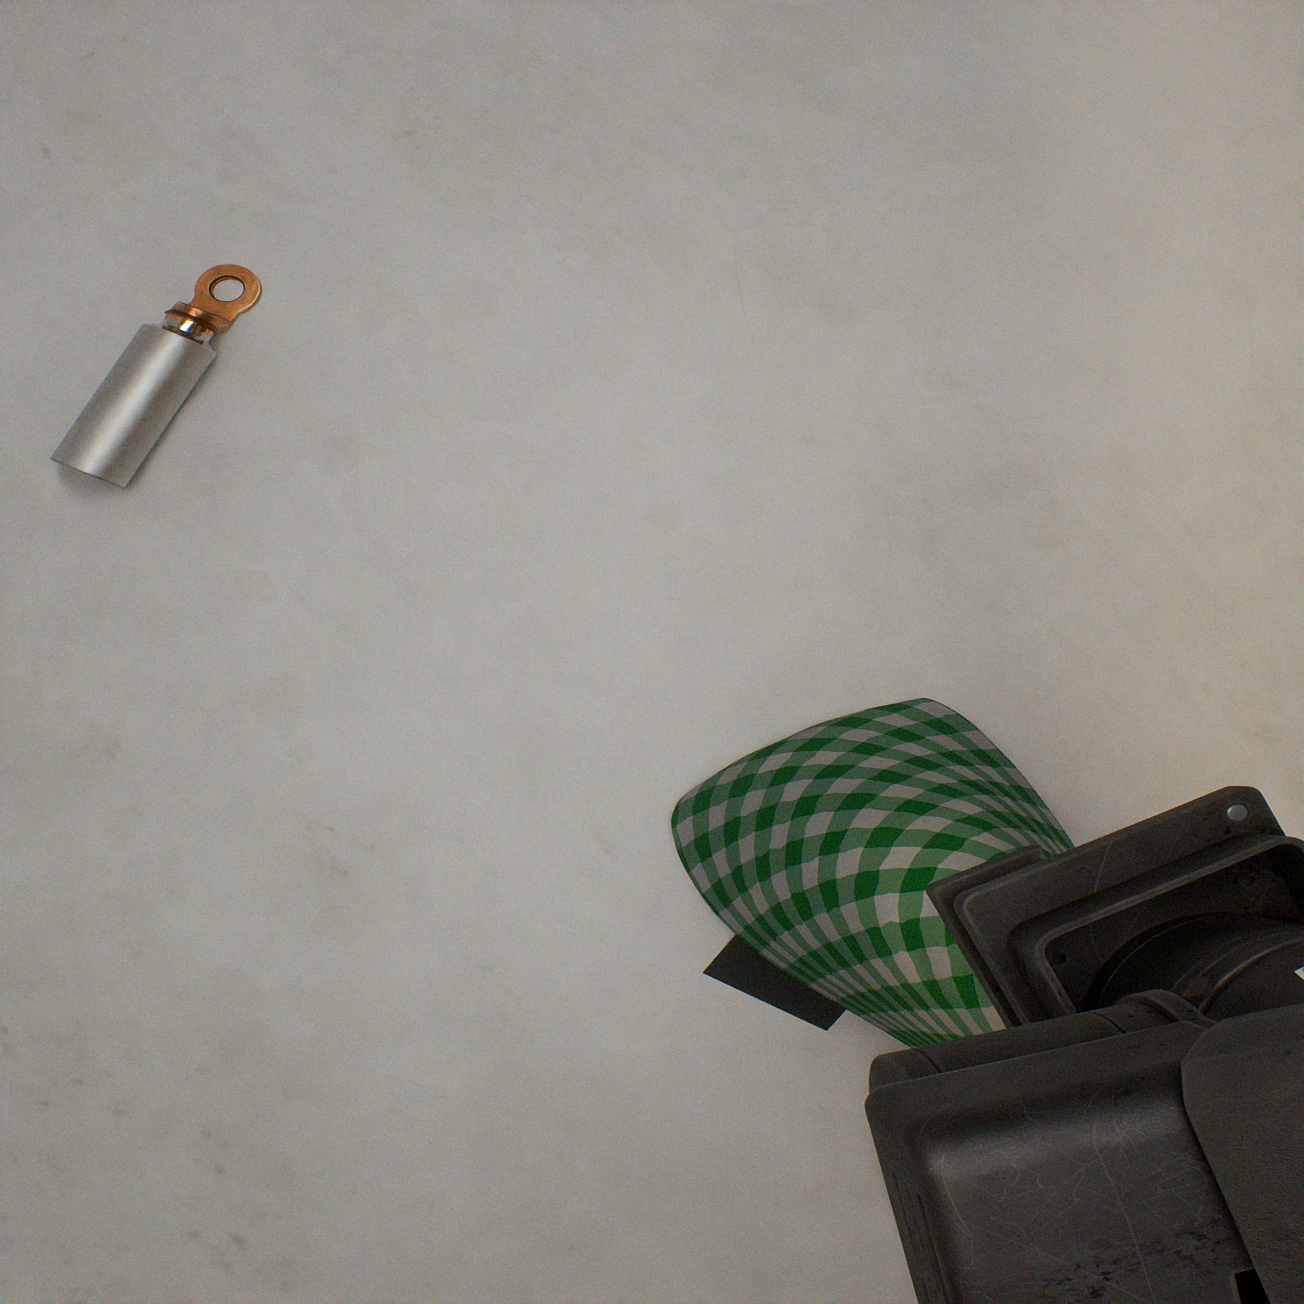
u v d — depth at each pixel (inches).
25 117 28.07
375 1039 27.10
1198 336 28.12
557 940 27.26
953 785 23.43
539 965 27.23
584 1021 27.18
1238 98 28.43
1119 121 28.36
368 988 27.16
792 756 25.49
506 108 28.20
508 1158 27.00
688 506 27.78
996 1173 8.88
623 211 28.10
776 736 27.54
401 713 27.48
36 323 27.82
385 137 28.13
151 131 28.09
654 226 28.09
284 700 27.46
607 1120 27.07
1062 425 27.97
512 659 27.56
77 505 27.62
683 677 27.59
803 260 28.09
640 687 27.56
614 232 28.08
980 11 28.46
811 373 27.96
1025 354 28.04
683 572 27.70
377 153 28.11
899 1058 10.64
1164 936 13.57
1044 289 28.13
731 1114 27.11
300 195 28.04
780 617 27.68
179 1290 26.75
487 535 27.69
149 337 26.55
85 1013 27.05
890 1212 27.03
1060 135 28.32
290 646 27.52
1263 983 11.41
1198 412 28.02
